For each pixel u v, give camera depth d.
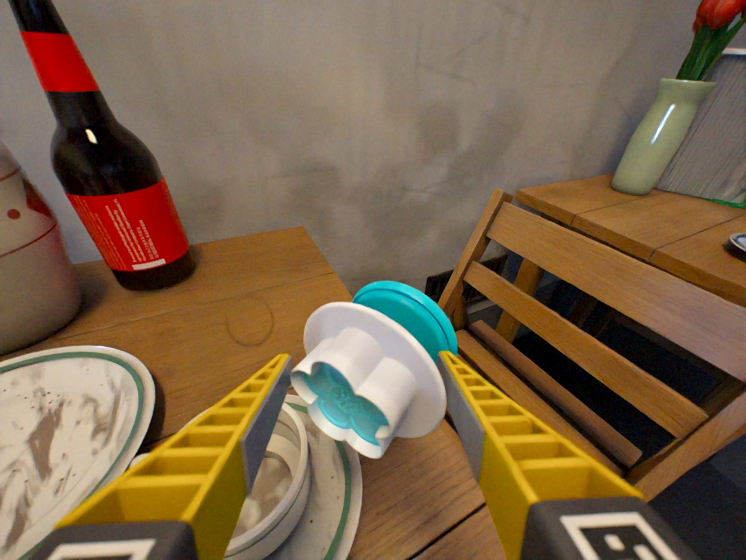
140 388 0.242
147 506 0.063
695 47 0.617
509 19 0.527
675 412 0.372
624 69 0.731
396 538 0.192
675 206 0.716
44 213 0.275
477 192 0.725
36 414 0.236
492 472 0.075
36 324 0.286
